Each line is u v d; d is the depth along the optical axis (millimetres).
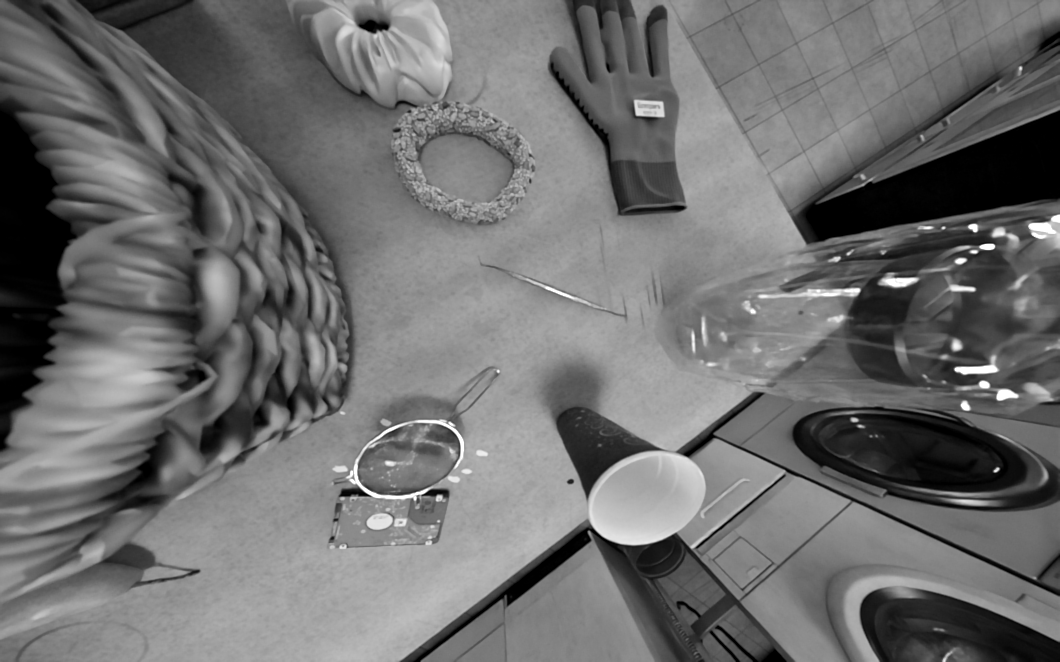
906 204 1042
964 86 1444
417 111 157
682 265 233
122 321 65
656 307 233
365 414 191
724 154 227
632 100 191
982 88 1477
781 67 1175
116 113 70
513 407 216
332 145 165
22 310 84
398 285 184
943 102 1425
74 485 57
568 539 1264
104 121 67
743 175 234
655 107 188
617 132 188
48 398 56
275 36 152
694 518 1035
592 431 165
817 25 1187
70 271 63
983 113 1029
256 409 109
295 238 132
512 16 177
